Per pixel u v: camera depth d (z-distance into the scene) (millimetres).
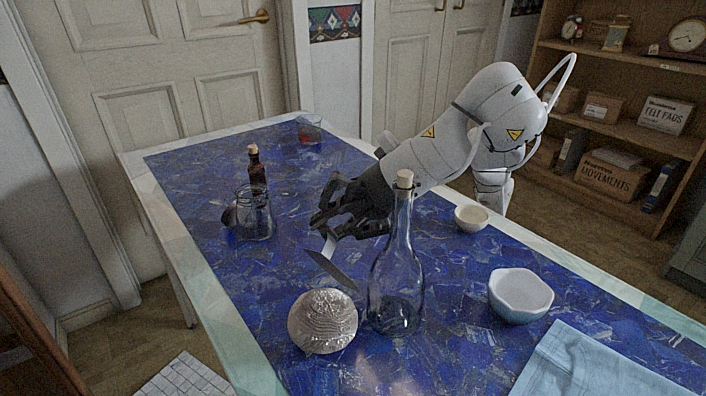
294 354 527
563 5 2028
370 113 1785
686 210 1985
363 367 510
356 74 1654
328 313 499
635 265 1728
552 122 2413
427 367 510
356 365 513
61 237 1260
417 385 489
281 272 662
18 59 994
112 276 1410
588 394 468
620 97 1931
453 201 854
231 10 1346
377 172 514
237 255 699
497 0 1960
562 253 706
